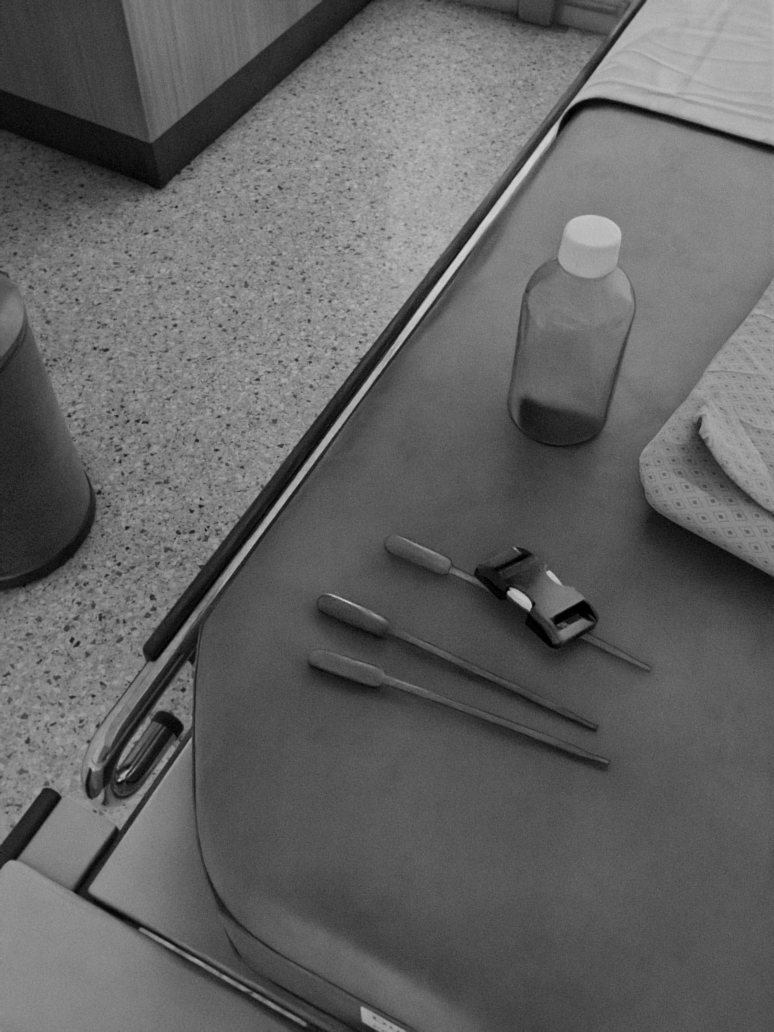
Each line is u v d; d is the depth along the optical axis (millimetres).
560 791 452
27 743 1173
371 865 430
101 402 1532
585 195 746
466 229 933
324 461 593
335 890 425
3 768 1154
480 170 1933
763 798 449
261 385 1555
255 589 524
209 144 1985
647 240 712
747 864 430
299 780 454
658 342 644
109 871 556
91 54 1733
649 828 441
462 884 425
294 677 488
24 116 1956
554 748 465
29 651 1252
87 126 1876
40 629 1273
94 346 1612
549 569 529
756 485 513
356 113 2066
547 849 435
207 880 459
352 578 526
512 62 2202
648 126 808
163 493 1416
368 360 819
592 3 2239
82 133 1898
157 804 581
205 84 1898
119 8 1624
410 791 451
